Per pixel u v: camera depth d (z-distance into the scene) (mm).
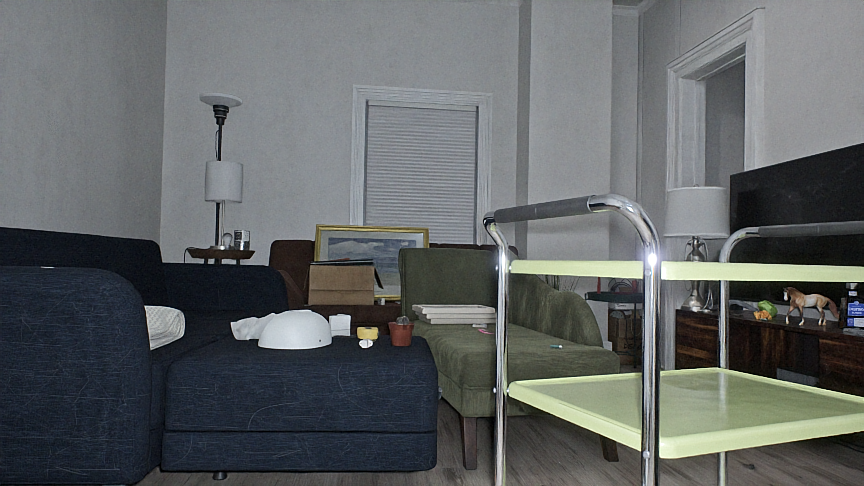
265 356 1578
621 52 4616
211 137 4172
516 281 3017
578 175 4208
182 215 4133
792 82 2999
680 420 842
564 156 4197
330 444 1540
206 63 4179
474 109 4446
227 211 4175
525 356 2061
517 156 4449
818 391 1071
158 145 4031
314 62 4284
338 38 4313
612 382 1107
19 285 1388
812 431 835
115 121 3304
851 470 2091
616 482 1914
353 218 4282
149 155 3860
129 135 3512
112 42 3242
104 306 1396
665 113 4209
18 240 1957
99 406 1388
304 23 4281
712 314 2832
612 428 806
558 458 2137
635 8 4597
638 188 4564
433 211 4391
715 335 2796
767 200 2840
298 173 4250
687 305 3053
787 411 913
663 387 1072
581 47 4233
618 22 4618
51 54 2602
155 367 1524
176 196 4130
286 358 1570
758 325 2504
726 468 1270
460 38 4440
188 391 1524
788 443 2395
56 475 1384
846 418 870
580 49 4232
